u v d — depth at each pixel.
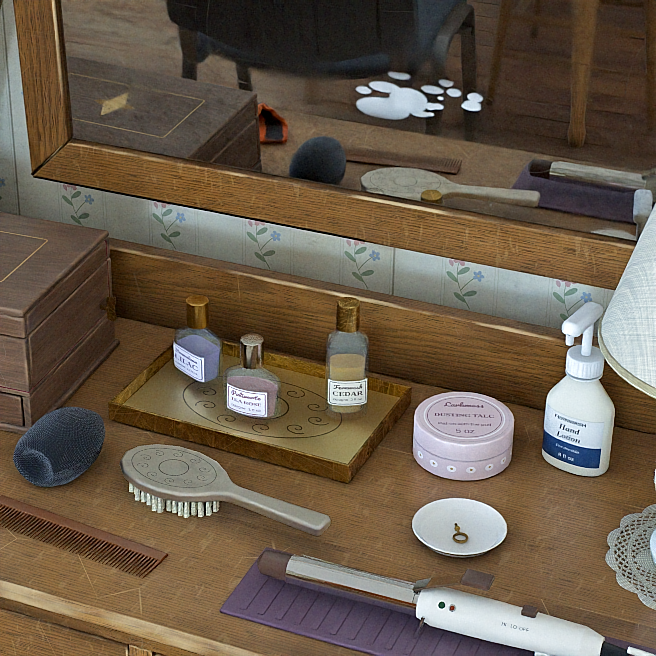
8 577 1.440
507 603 1.354
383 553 1.477
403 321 1.700
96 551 1.471
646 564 1.467
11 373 1.606
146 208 1.872
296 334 1.758
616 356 1.335
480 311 1.767
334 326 1.735
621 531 1.511
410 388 1.678
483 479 1.579
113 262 1.808
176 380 1.711
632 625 1.397
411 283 1.783
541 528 1.513
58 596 1.419
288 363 1.729
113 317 1.730
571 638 1.321
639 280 1.318
